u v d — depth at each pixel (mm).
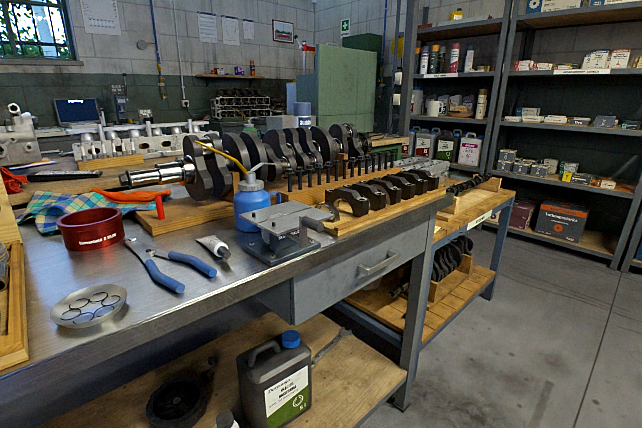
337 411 970
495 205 1452
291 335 918
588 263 2241
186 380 1024
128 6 2896
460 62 3079
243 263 526
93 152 1084
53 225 664
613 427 1088
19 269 451
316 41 4398
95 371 1344
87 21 2719
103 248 575
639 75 2115
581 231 2298
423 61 2877
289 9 4035
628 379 1283
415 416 1161
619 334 1543
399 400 1181
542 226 2480
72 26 2660
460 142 2804
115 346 373
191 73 3443
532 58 2637
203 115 3618
